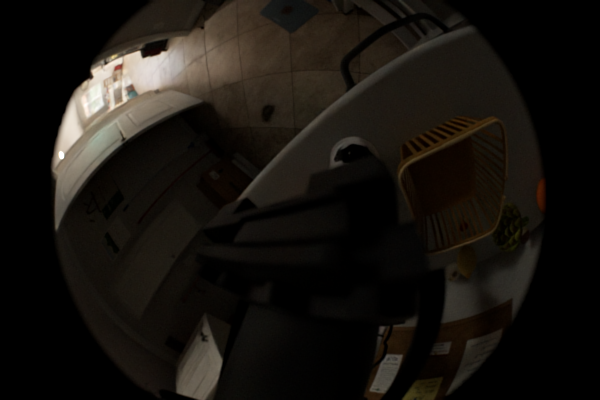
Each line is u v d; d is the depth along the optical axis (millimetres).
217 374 194
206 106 1173
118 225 623
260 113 1064
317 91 797
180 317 754
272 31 525
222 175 1445
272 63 727
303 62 673
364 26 348
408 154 151
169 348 452
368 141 168
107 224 513
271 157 1353
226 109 1135
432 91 84
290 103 925
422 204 181
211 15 353
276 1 299
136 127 602
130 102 768
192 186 1350
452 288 234
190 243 1154
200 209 1342
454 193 140
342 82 694
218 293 1134
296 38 546
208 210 1400
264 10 372
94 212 370
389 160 173
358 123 160
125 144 510
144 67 777
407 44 245
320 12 348
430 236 216
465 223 140
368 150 159
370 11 182
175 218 1014
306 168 243
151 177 1024
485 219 115
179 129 1369
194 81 967
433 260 253
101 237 412
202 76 910
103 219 479
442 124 97
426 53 55
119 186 704
